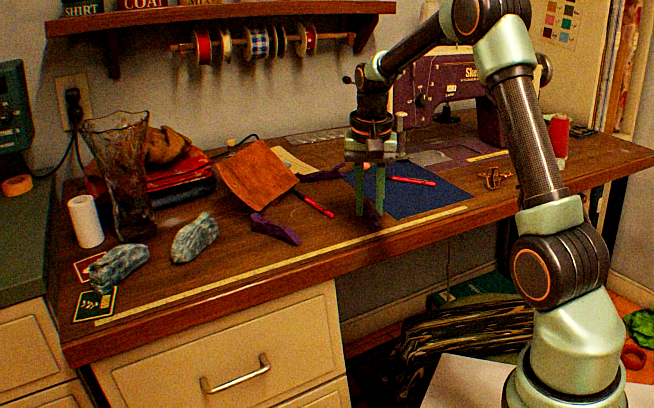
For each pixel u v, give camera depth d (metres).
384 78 0.645
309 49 1.049
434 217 0.843
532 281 0.441
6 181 0.622
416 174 1.011
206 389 0.578
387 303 1.659
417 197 0.908
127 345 0.484
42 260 0.489
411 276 1.700
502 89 0.448
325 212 0.799
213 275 0.601
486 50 0.439
